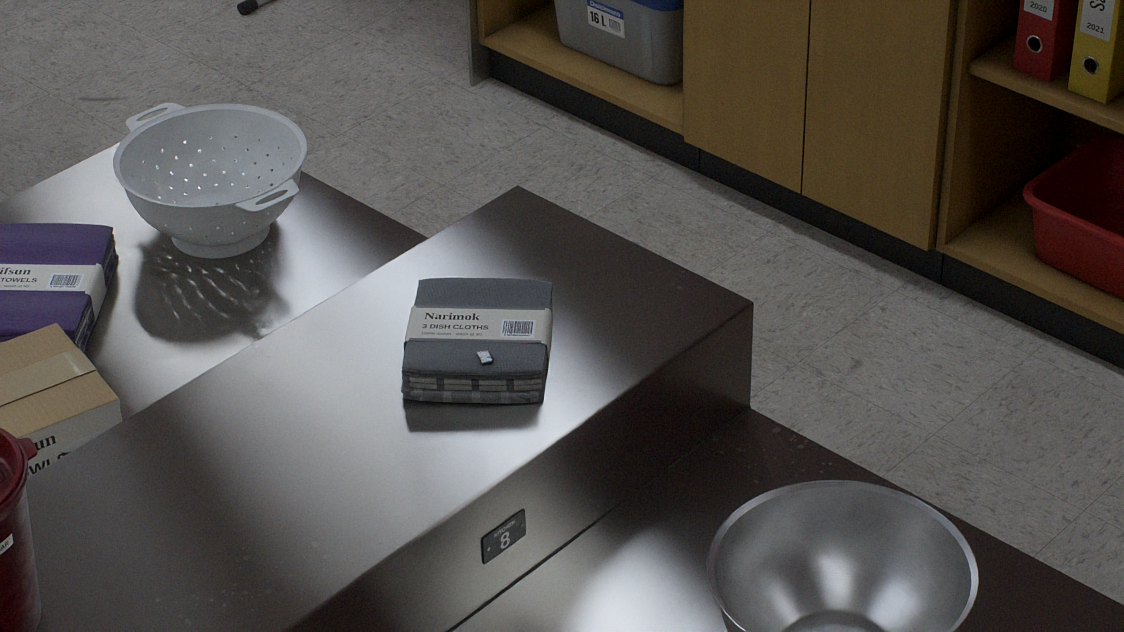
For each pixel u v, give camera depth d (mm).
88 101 4906
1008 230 4224
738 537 2235
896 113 4093
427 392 2317
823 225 4438
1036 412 3976
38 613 2068
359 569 2125
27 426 2363
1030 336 4156
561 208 2614
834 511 2275
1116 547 3690
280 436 2287
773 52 4238
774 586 2268
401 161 4684
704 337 2411
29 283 2684
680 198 4551
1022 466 3859
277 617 2075
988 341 4146
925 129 4062
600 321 2434
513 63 4876
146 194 2839
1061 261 4096
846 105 4170
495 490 2226
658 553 2351
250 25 5166
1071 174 4173
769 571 2270
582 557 2349
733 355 2471
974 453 3889
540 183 4606
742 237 4434
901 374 4072
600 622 2270
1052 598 2285
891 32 4012
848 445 3913
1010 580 2308
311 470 2243
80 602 2096
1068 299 4044
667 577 2322
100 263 2720
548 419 2301
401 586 2170
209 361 2633
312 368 2377
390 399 2332
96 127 4817
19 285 2681
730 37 4300
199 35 5133
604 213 4513
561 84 4796
